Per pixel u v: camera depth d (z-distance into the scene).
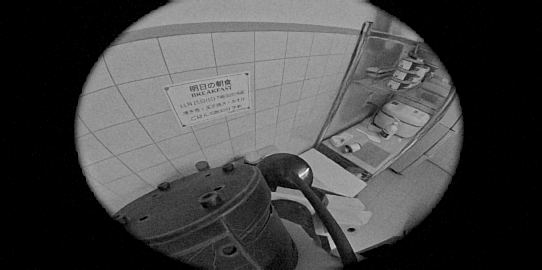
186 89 0.354
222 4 0.268
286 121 0.688
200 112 0.417
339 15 0.439
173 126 0.400
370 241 1.081
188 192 0.058
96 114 0.273
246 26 0.325
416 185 1.524
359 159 0.948
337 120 1.025
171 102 0.354
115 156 0.355
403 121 1.066
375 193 1.461
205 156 0.549
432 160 1.796
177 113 0.381
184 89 0.351
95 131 0.290
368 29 0.518
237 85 0.424
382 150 1.019
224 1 0.265
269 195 0.056
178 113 0.383
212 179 0.066
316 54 0.509
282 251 0.051
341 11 0.431
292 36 0.410
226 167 0.074
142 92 0.304
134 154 0.384
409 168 1.495
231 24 0.305
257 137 0.647
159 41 0.259
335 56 0.570
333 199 0.183
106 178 0.373
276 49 0.414
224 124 0.497
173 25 0.250
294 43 0.431
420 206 1.310
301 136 0.881
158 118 0.362
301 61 0.495
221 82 0.392
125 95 0.287
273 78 0.480
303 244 0.065
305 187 0.069
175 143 0.440
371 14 0.509
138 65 0.267
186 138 0.450
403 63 0.526
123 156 0.369
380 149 1.027
